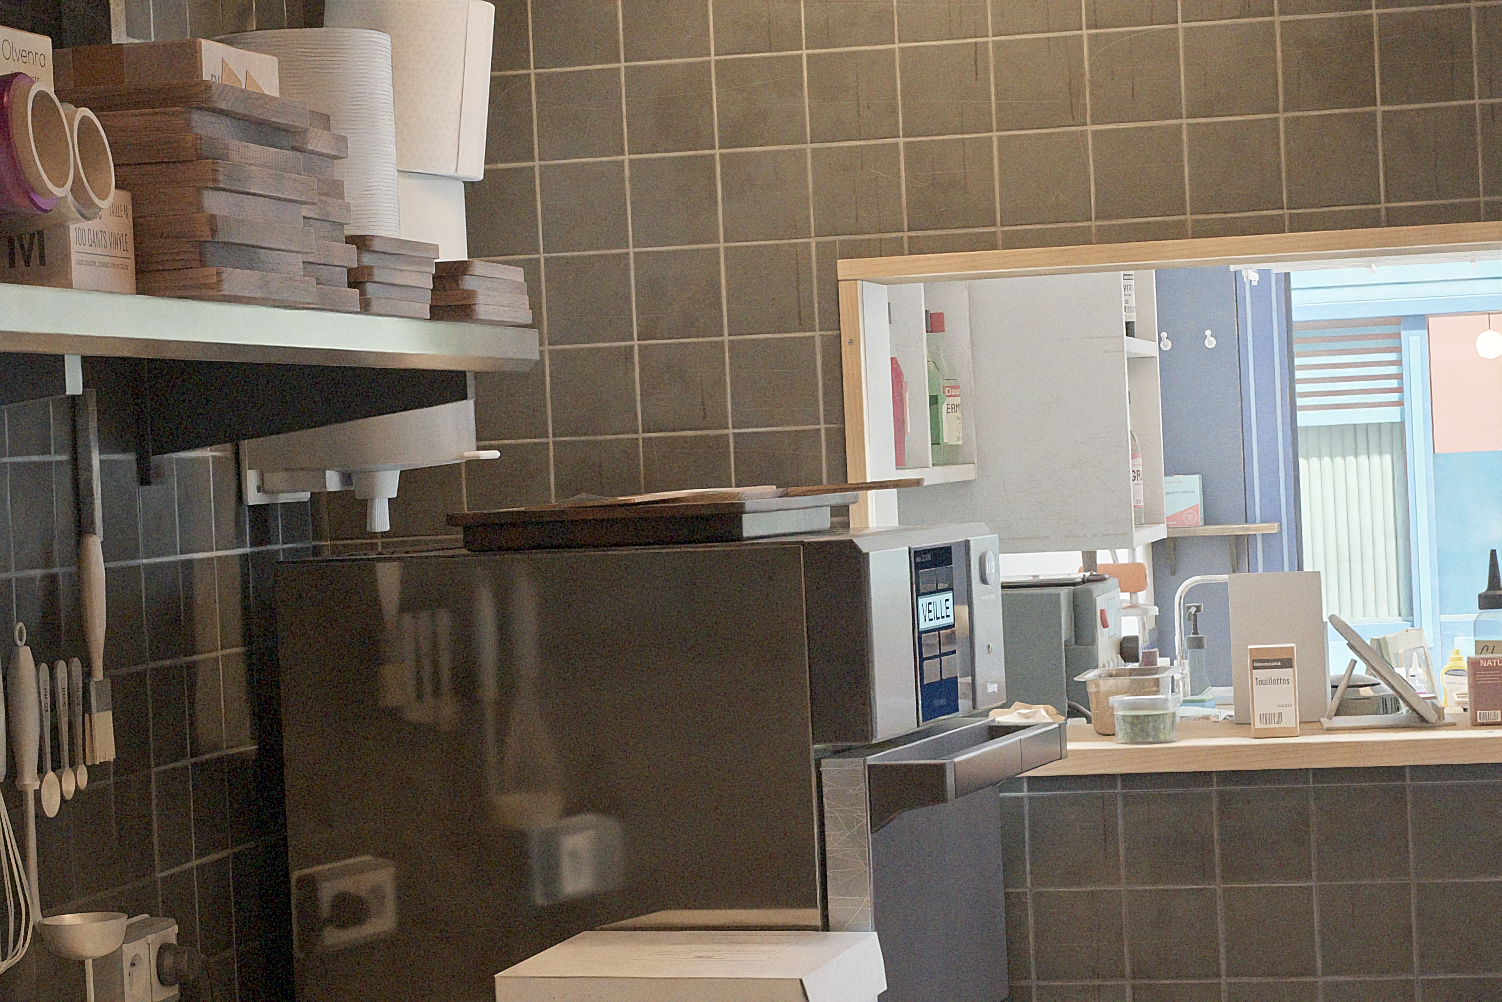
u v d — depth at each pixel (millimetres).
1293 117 3827
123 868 3427
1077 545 5241
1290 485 10678
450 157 3766
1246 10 3835
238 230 2631
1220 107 3843
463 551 3611
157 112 2585
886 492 4022
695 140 3960
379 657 3555
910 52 3909
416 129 3745
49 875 3256
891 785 3388
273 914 3826
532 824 3507
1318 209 3825
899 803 3386
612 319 3984
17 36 2527
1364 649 3879
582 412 3994
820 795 3425
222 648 3712
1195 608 6426
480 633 3519
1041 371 5245
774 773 3423
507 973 3294
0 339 2329
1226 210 3844
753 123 3946
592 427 3992
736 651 3432
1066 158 3878
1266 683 3870
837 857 3407
